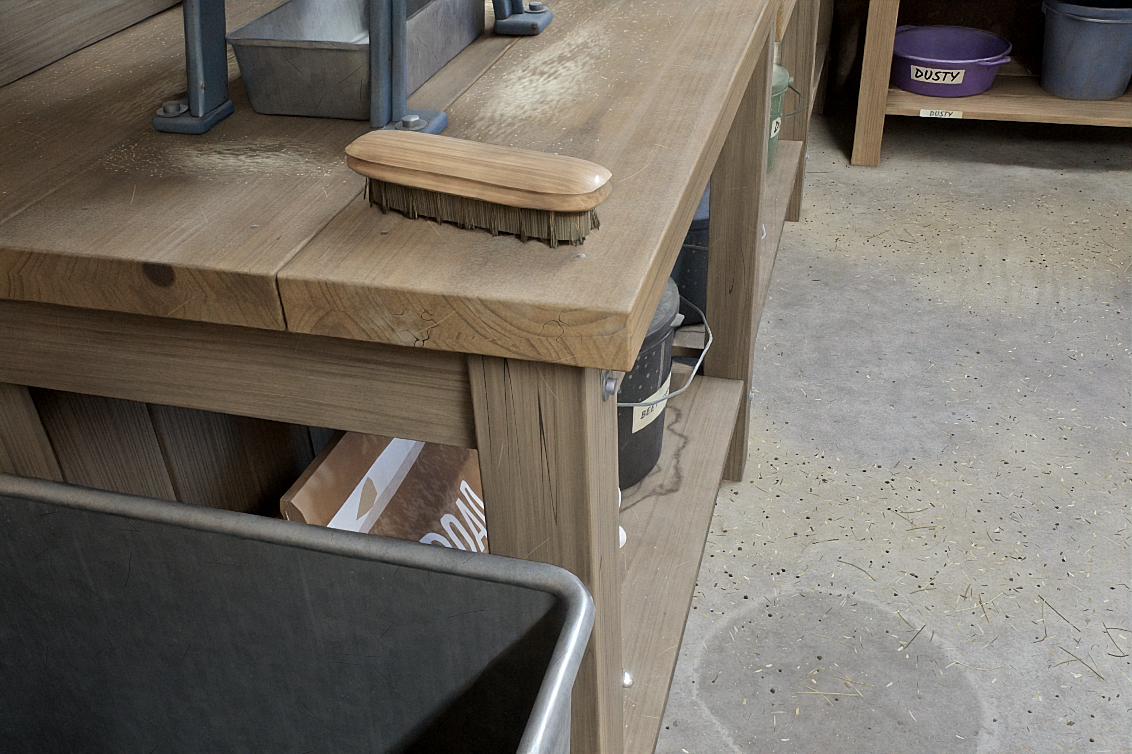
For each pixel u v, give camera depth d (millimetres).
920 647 1432
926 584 1528
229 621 651
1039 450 1770
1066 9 2567
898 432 1827
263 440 1362
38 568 677
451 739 650
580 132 722
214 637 663
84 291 614
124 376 698
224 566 625
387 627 613
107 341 684
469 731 641
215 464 1262
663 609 1235
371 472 978
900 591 1519
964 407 1879
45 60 896
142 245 605
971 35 2858
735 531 1638
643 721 1105
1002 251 2356
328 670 648
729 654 1436
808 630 1466
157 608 664
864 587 1528
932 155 2819
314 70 741
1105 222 2451
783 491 1712
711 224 1495
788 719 1344
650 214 610
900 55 2708
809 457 1779
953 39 2887
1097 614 1467
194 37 727
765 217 2086
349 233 606
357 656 634
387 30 695
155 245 604
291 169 690
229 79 854
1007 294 2199
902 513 1656
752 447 1810
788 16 1463
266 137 740
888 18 2564
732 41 879
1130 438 1786
